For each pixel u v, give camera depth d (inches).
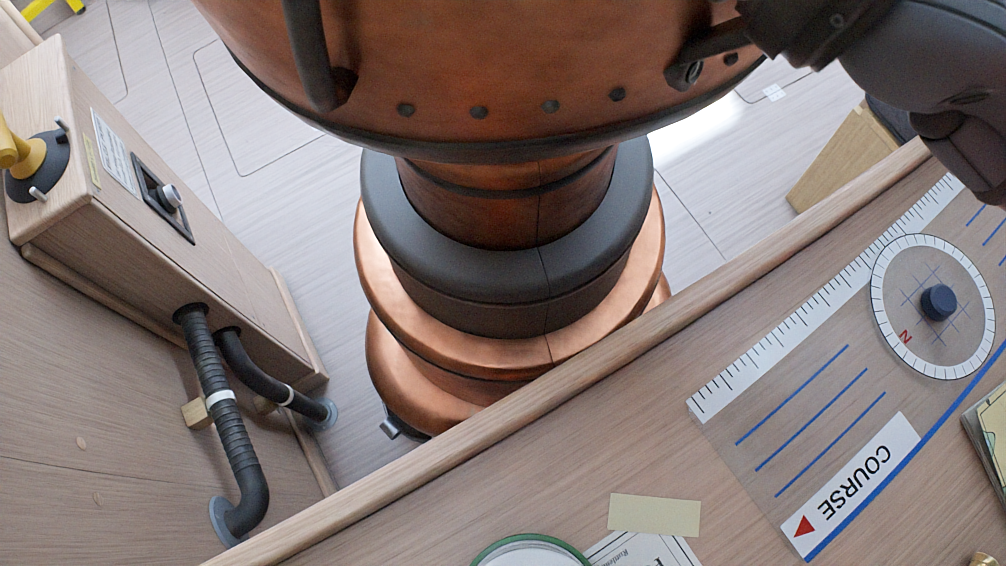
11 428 13.71
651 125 10.34
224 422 25.12
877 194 13.03
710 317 12.34
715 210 50.02
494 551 10.39
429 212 21.19
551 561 8.82
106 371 20.69
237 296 32.75
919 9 4.57
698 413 11.49
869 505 10.67
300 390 44.24
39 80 20.43
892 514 10.55
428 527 10.98
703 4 7.29
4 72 20.86
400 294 27.29
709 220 49.68
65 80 20.38
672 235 49.27
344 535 10.96
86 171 18.96
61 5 65.36
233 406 25.81
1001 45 4.34
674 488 11.07
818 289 12.47
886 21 4.84
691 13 7.40
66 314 19.67
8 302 16.26
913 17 4.63
